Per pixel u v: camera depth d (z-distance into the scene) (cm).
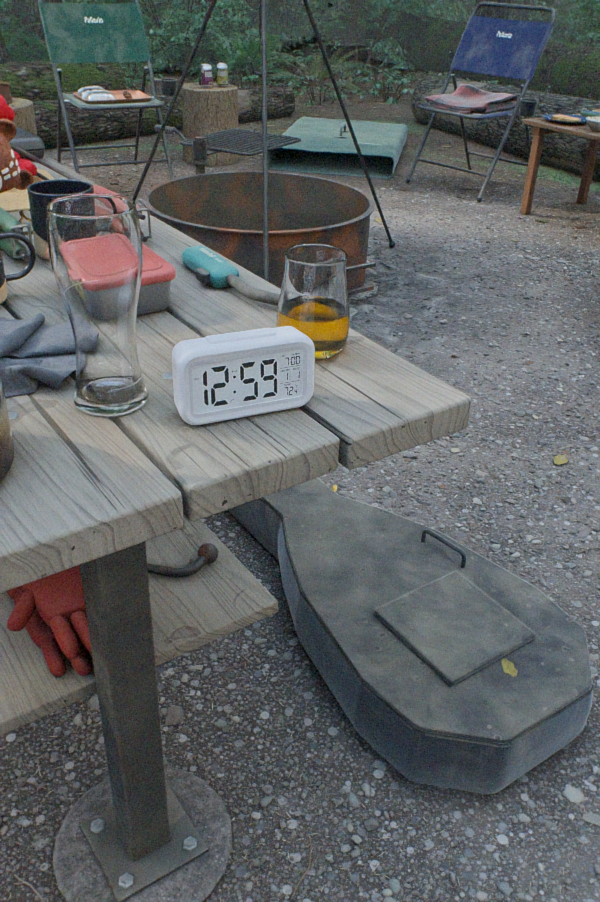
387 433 77.5
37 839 119.5
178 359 72.2
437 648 134.7
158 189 322.4
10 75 588.8
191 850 116.9
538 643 138.5
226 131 382.7
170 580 120.0
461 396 82.9
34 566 61.3
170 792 124.9
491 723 123.7
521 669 133.3
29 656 106.3
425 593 146.2
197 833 119.3
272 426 76.3
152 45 845.2
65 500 65.0
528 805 127.1
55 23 408.9
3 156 120.1
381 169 493.8
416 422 79.3
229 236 278.6
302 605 147.8
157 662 108.1
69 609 106.7
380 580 150.9
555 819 125.4
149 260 98.8
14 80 590.1
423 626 139.0
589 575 175.5
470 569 154.6
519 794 128.5
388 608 142.5
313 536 161.5
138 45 427.8
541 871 118.0
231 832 120.9
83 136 520.7
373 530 163.9
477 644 135.9
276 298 99.2
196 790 126.1
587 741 137.7
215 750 133.5
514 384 252.8
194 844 117.3
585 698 130.5
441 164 451.9
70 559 63.0
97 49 419.0
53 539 61.3
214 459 71.0
